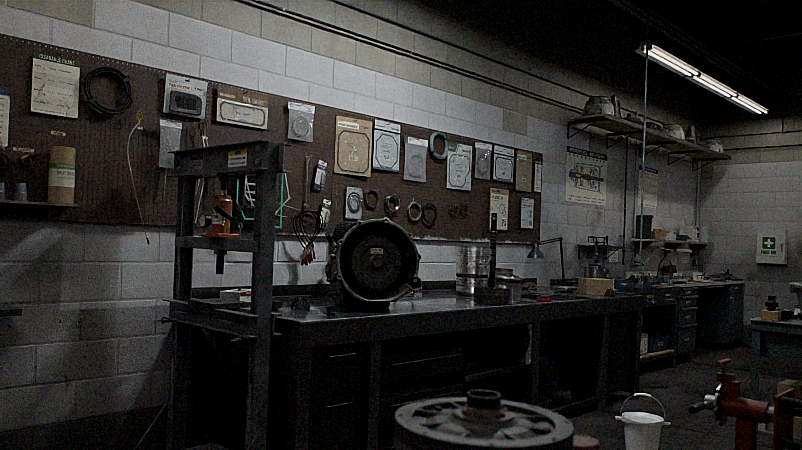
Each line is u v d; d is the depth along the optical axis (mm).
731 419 5152
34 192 3233
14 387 3214
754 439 2527
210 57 3942
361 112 4818
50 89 3263
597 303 5170
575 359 5530
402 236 3717
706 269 9530
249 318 3017
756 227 9093
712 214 9502
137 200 3537
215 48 3961
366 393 3440
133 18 3601
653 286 5550
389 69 5017
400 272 3698
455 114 5590
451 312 3885
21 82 3184
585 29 7150
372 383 3440
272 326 3039
